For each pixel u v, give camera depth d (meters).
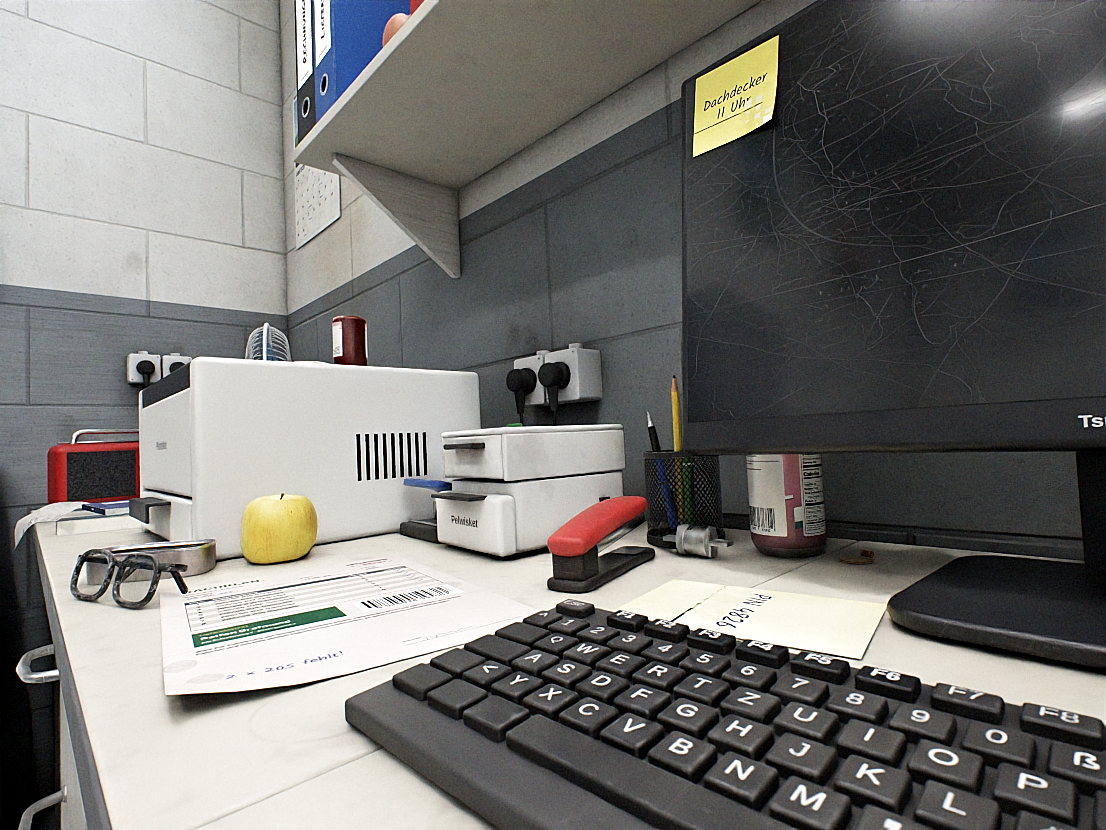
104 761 0.219
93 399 1.507
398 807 0.183
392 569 0.536
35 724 1.391
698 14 0.686
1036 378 0.305
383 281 1.368
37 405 1.431
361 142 0.939
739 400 0.438
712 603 0.382
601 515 0.467
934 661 0.276
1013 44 0.325
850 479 0.601
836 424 0.382
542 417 0.954
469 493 0.599
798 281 0.410
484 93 0.823
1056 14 0.311
